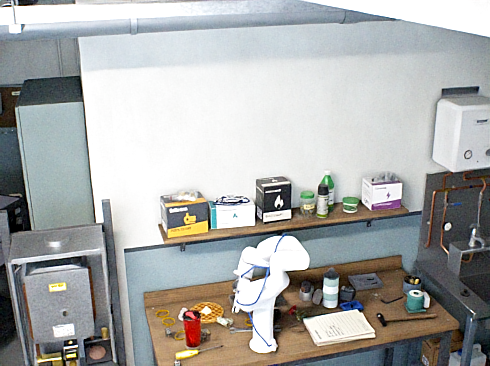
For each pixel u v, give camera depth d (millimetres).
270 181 3084
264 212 3059
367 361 3790
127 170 2967
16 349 4326
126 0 2705
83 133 3718
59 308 2655
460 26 1022
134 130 2911
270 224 3080
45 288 2607
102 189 2964
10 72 6125
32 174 3715
